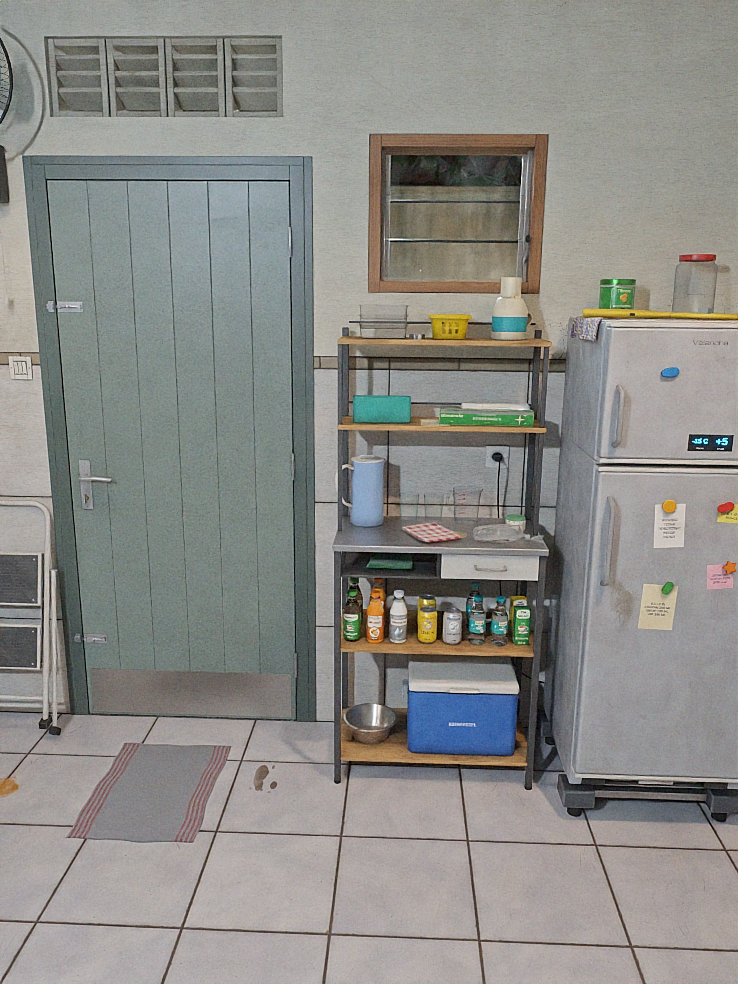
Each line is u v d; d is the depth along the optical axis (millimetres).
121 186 2737
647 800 2708
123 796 2697
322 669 3138
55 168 2732
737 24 2549
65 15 2626
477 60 2605
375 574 2631
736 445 2220
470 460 2917
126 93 2708
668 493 2260
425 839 2504
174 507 2999
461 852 2444
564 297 2768
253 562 3037
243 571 3047
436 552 2561
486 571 2581
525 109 2633
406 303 2796
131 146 2713
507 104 2632
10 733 3083
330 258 2771
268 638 3108
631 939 2117
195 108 2776
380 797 2710
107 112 2709
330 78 2637
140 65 2705
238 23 2610
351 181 2709
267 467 2947
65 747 2992
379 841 2490
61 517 3028
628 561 2312
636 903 2244
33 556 3004
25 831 2521
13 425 2960
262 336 2836
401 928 2147
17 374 2912
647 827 2569
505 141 2651
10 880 2308
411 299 2792
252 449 2934
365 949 2076
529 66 2603
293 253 2765
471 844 2481
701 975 2006
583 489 2445
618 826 2572
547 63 2598
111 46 2661
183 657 3142
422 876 2341
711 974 2009
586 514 2400
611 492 2267
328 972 2004
